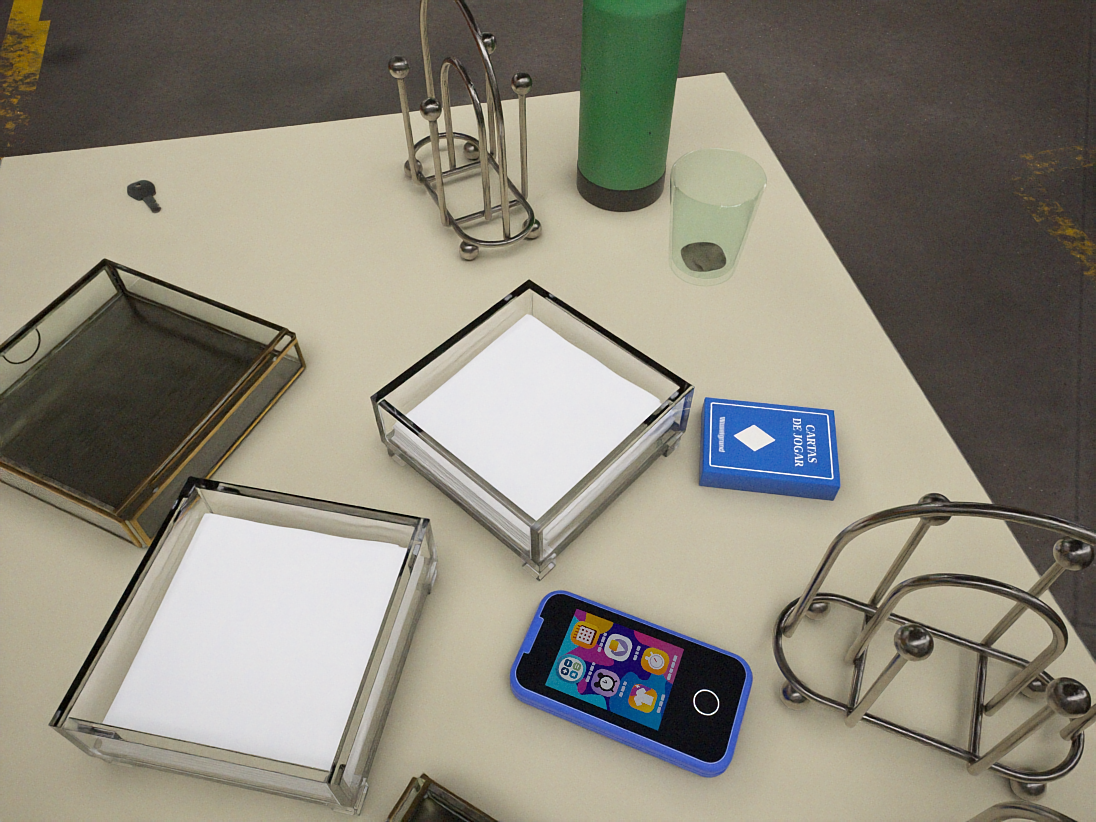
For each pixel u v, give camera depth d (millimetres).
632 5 650
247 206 797
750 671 515
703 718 497
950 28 2398
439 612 555
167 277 740
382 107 2176
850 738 508
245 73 2263
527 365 624
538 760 500
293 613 508
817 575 464
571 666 515
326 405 657
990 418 1584
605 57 685
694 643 524
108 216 787
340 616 506
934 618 553
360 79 2251
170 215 789
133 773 496
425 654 538
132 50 2322
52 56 2300
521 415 599
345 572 522
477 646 541
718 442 613
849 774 496
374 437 639
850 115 2157
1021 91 2214
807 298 727
